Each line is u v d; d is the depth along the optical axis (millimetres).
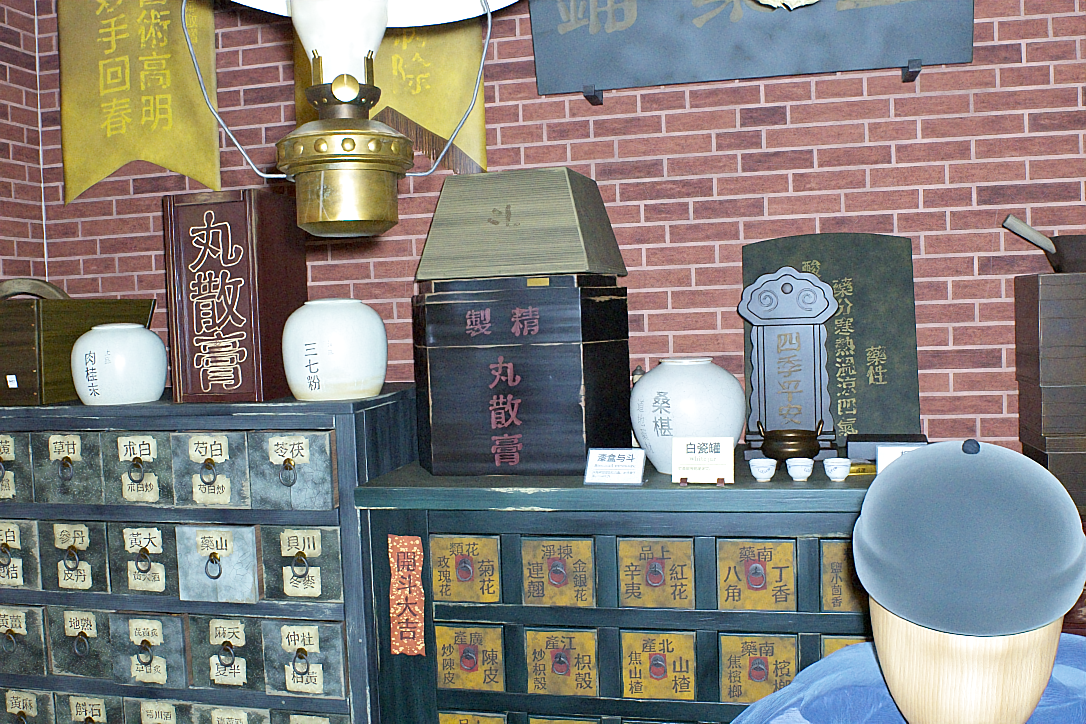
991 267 1983
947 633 796
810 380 1852
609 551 1680
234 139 827
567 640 1696
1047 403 1677
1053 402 1675
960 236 1992
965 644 790
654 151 2121
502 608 1728
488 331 1783
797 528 1608
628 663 1679
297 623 1799
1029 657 801
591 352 1766
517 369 1775
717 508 1595
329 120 811
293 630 1801
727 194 2092
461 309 1792
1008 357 1985
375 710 1822
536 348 1765
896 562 807
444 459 1815
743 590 1629
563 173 1738
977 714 817
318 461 1761
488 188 1775
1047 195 1951
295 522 1802
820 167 2047
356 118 823
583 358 1750
